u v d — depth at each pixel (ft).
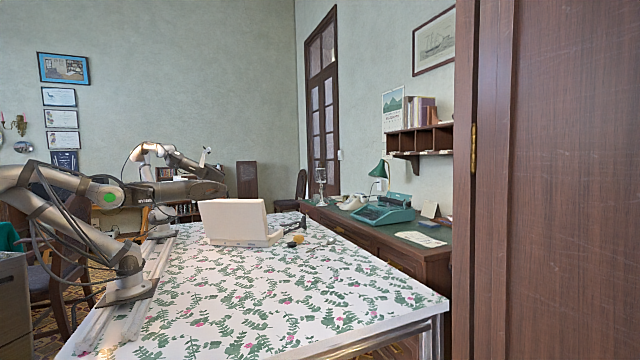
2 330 4.295
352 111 9.732
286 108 15.077
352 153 9.891
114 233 11.541
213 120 13.651
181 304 2.649
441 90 6.062
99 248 2.506
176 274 3.339
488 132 1.731
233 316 2.421
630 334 1.207
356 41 9.243
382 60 7.971
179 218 13.138
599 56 1.245
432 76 6.278
